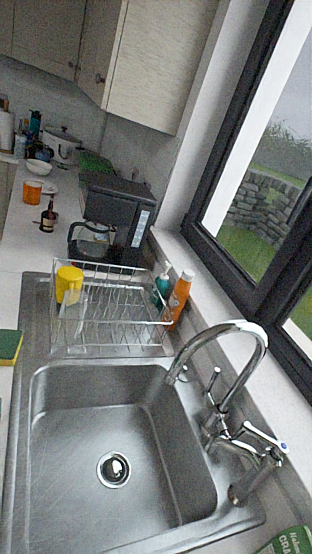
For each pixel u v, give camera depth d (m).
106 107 1.153
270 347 0.897
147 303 1.134
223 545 0.566
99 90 1.203
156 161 1.454
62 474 0.723
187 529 0.565
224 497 0.638
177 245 1.336
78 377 0.810
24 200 1.466
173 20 1.063
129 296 1.096
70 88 2.336
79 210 1.638
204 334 0.528
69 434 0.806
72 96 2.370
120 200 1.048
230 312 1.010
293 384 0.809
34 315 0.885
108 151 2.381
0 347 0.714
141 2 1.007
